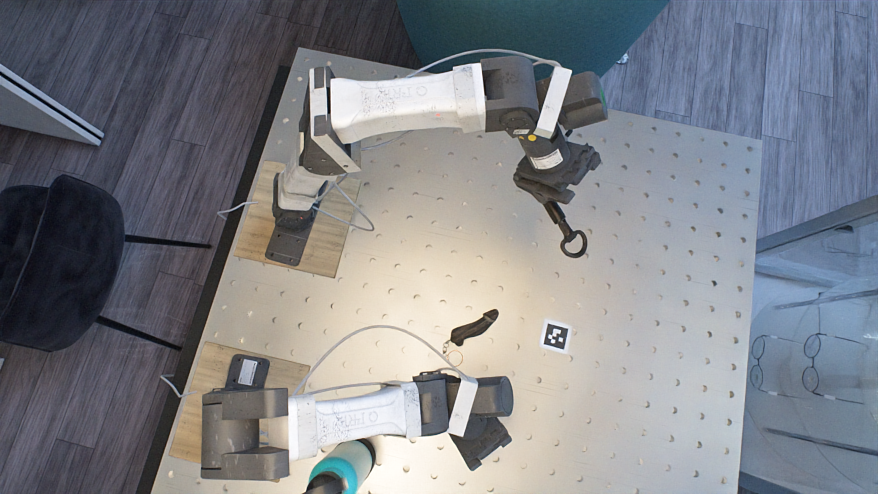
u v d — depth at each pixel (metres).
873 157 2.016
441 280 0.966
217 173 1.986
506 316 0.950
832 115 2.061
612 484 0.878
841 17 2.180
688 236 0.990
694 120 2.052
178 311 1.851
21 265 1.431
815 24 2.170
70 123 1.847
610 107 2.064
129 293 1.867
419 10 1.383
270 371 0.914
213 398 0.537
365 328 0.658
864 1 2.202
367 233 0.988
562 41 1.274
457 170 1.022
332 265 0.963
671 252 0.982
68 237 1.134
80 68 2.100
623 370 0.938
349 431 0.562
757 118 2.056
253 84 2.083
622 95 2.078
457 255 0.978
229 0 2.185
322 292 0.959
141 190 1.967
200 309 0.953
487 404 0.668
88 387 1.783
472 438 0.760
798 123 2.051
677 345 0.938
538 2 1.110
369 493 0.879
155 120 2.041
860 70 2.115
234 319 0.946
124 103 2.060
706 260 0.978
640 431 0.911
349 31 2.148
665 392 0.917
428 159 1.027
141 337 1.658
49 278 1.096
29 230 1.452
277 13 2.169
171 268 1.891
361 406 0.580
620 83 2.092
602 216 0.999
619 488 0.877
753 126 2.047
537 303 0.956
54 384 1.785
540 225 0.994
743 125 2.048
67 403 1.769
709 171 1.024
